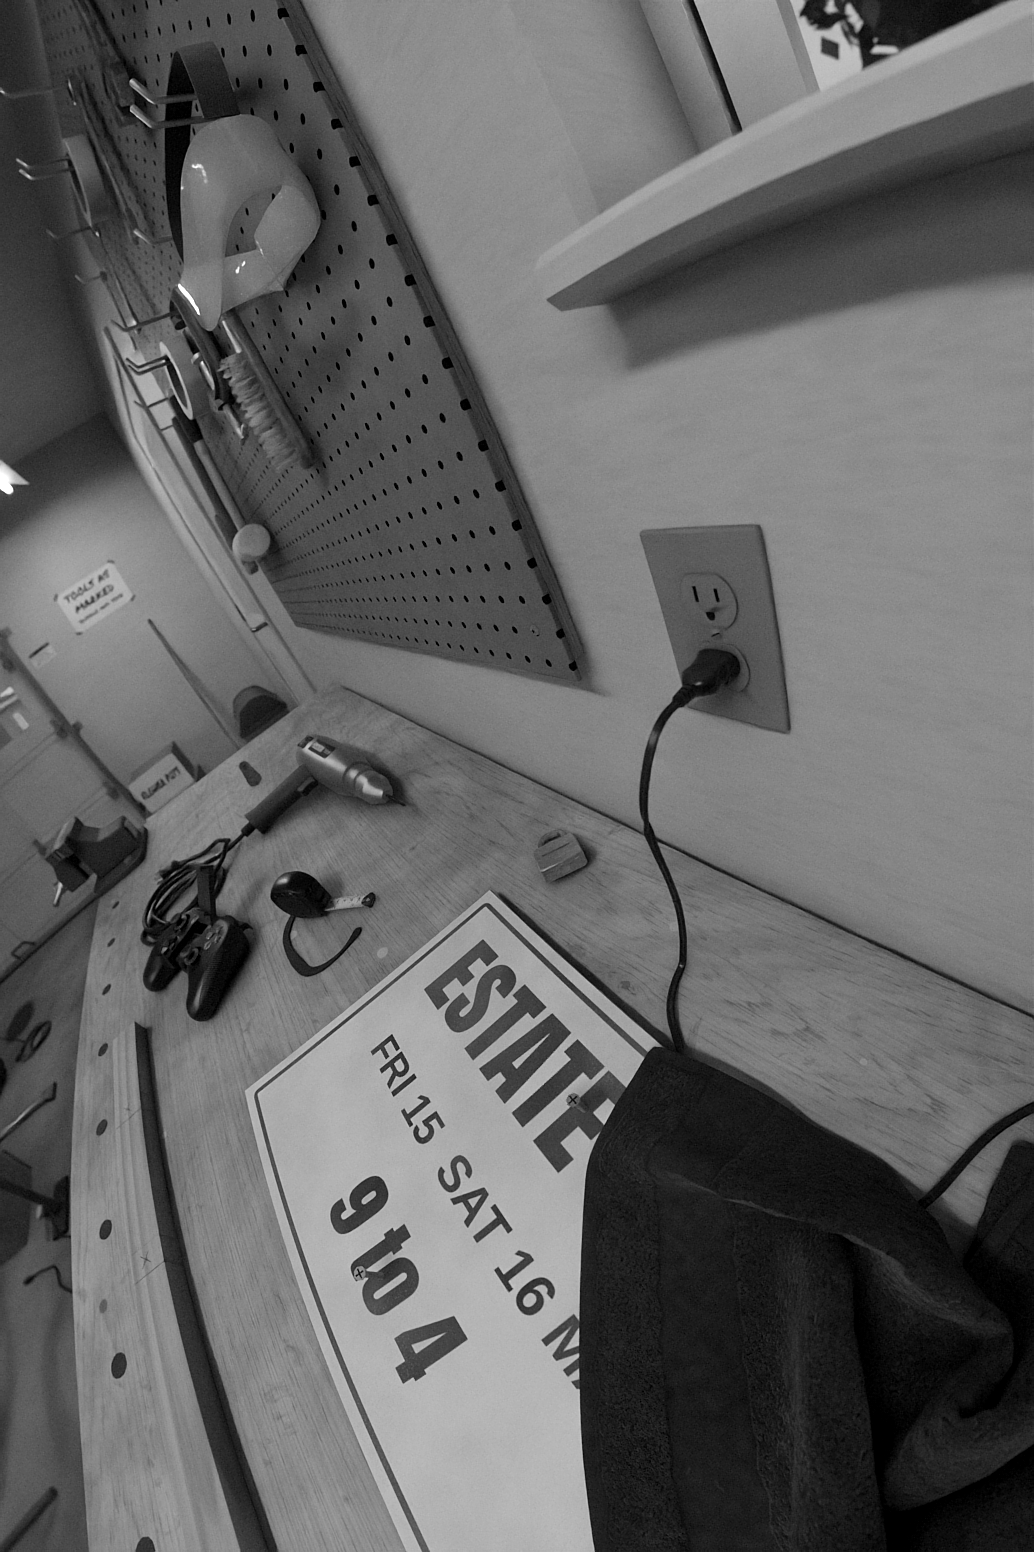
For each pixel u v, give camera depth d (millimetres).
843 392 137
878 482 149
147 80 185
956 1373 87
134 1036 430
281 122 166
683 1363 142
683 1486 100
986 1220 141
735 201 94
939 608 159
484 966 375
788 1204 161
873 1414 96
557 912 407
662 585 259
